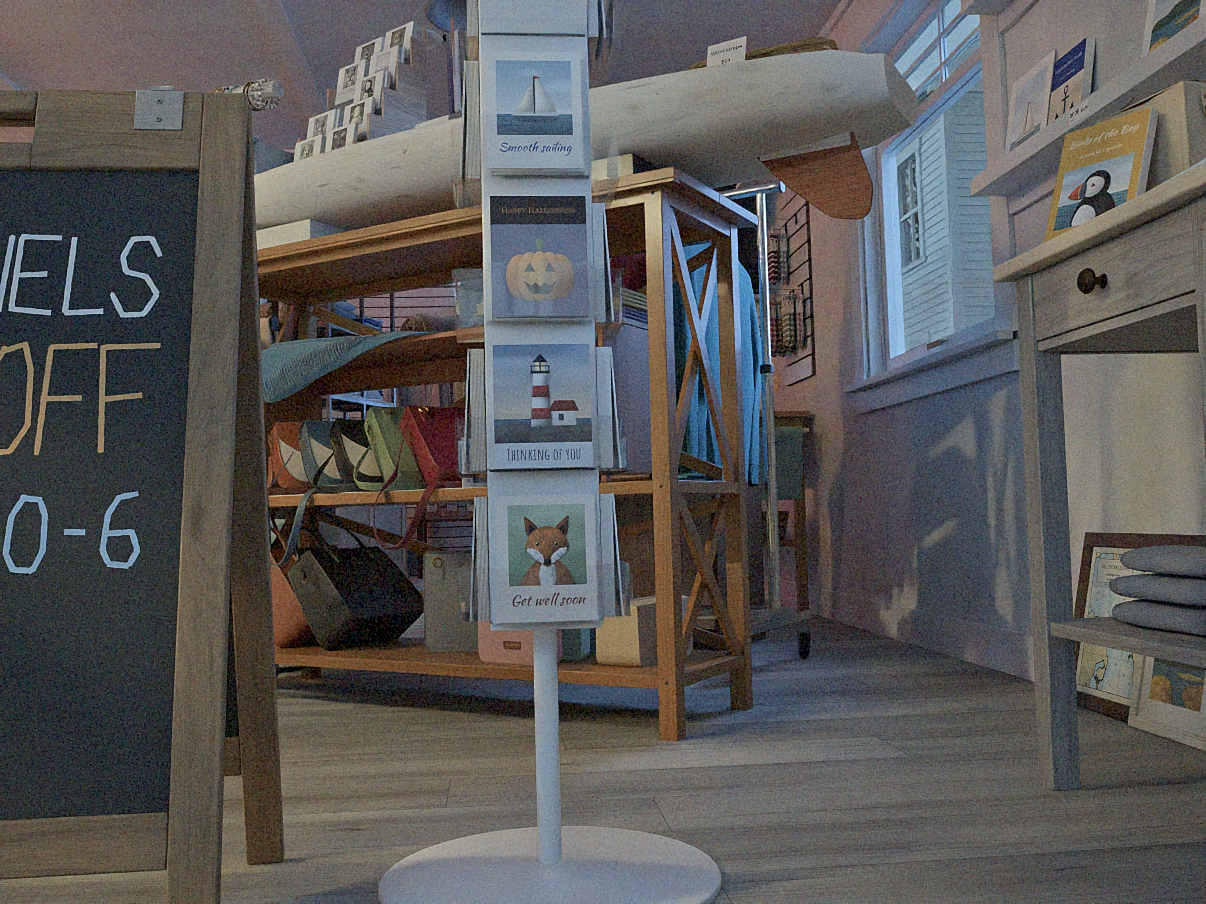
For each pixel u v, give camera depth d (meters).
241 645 1.318
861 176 2.074
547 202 1.247
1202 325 1.248
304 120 4.948
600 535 1.267
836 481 4.148
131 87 4.507
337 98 2.798
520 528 1.223
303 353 2.595
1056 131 2.258
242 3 3.805
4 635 1.013
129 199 1.152
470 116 1.276
